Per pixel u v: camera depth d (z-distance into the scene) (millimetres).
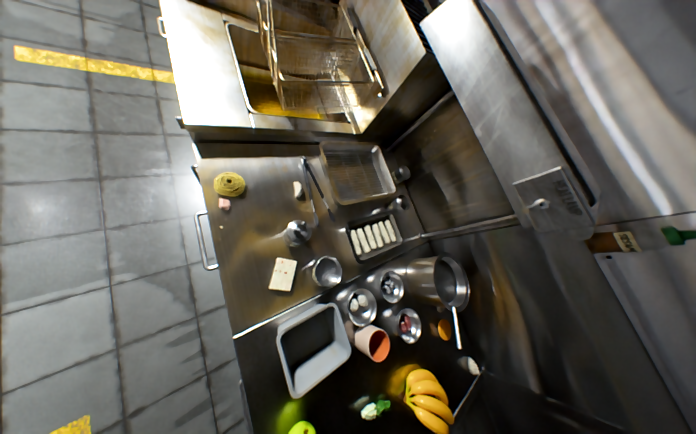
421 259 721
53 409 703
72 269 827
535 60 547
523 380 644
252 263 485
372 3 586
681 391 455
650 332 475
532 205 232
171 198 1077
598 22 451
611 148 470
